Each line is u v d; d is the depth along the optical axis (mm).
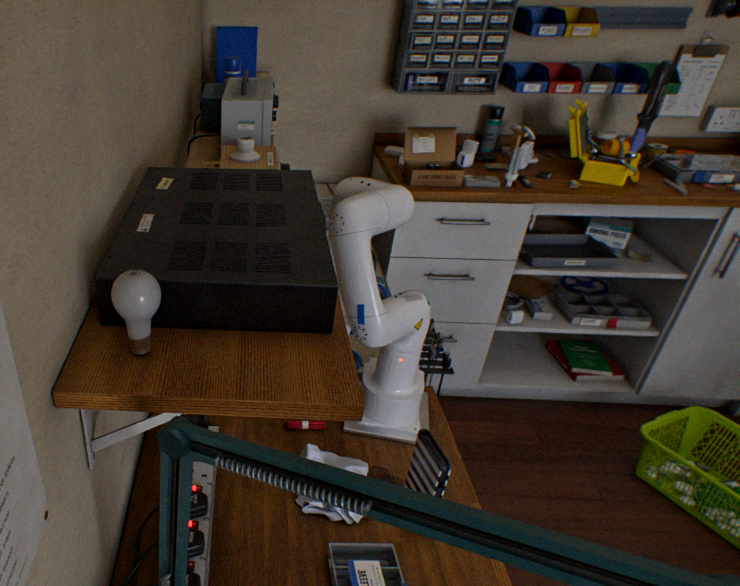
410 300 1107
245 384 623
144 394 610
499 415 2407
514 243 2047
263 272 694
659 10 2098
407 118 2368
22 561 550
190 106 1941
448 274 2130
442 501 403
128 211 853
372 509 435
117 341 691
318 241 765
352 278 1052
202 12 2215
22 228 523
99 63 765
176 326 712
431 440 982
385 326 1062
